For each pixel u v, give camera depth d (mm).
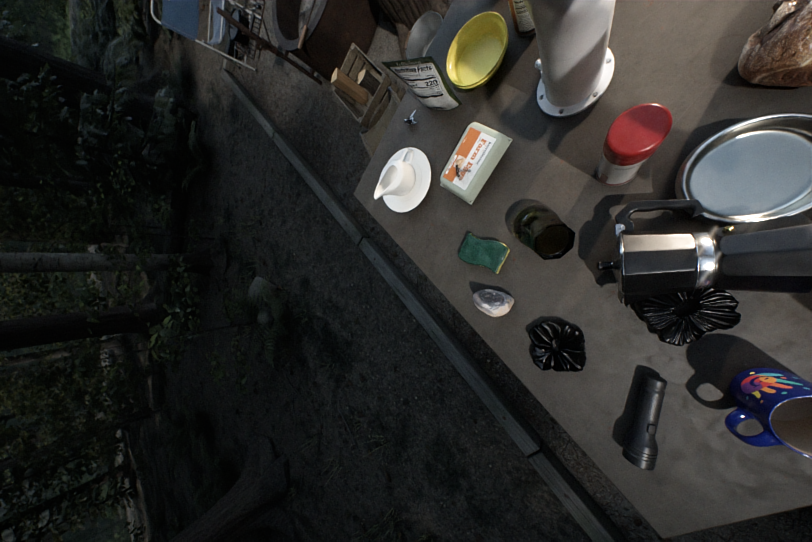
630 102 452
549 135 529
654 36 429
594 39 356
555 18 309
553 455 1372
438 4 1529
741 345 396
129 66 3208
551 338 533
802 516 915
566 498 1271
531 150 551
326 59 1940
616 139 341
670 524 459
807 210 328
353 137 2142
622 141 338
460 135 644
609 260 485
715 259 341
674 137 423
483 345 1586
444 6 1543
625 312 476
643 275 382
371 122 1807
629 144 334
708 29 394
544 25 330
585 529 1231
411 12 1536
